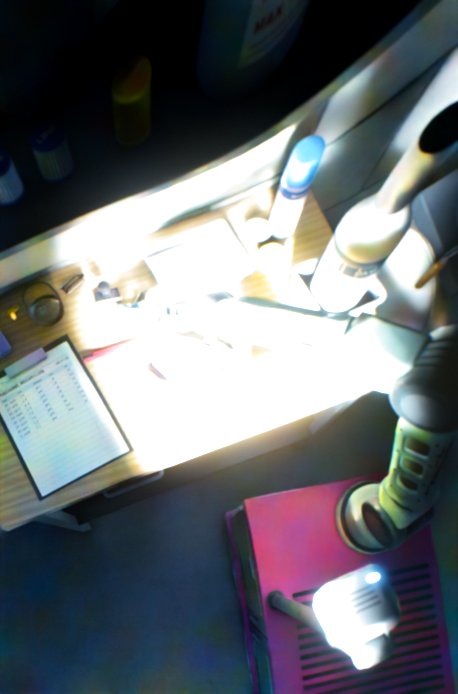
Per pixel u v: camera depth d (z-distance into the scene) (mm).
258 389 861
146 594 1899
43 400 1082
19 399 1096
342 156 930
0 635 2053
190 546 1854
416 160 530
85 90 608
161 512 1881
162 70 579
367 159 970
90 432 1055
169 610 1876
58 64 585
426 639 1083
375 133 914
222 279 971
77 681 1971
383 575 519
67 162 589
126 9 569
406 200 572
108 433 1045
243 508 1250
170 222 990
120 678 1926
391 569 1113
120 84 526
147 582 1897
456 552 1567
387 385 587
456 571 1567
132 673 1914
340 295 758
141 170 588
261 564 1209
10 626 2041
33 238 634
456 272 925
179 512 1863
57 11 544
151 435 1025
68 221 618
